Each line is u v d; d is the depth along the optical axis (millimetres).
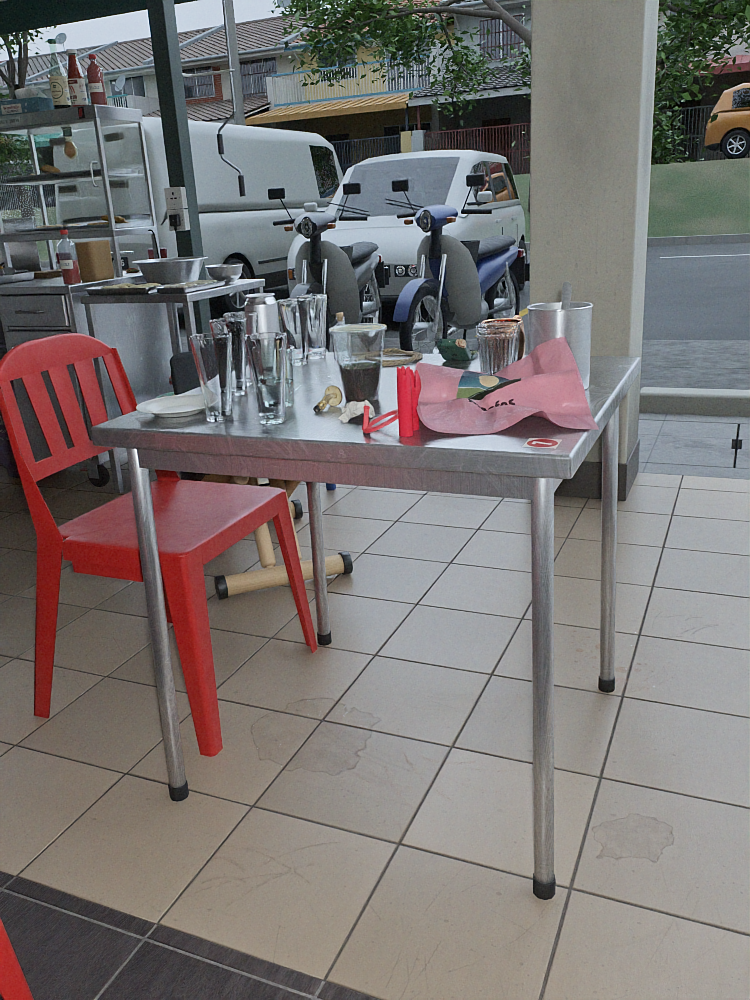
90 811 1644
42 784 1732
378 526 3001
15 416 1804
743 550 2625
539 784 1313
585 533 2828
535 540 1194
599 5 2635
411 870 1451
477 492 1210
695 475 3323
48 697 1942
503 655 2110
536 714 1279
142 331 3689
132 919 1386
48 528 1810
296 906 1392
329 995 1231
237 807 1630
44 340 1908
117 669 2156
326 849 1510
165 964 1299
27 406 3540
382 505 3205
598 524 2897
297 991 1243
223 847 1530
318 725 1875
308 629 2151
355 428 1298
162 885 1452
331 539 2911
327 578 2607
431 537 2874
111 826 1600
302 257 5676
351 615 2362
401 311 5124
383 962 1279
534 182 2875
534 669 1260
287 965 1285
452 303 5558
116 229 3546
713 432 3882
